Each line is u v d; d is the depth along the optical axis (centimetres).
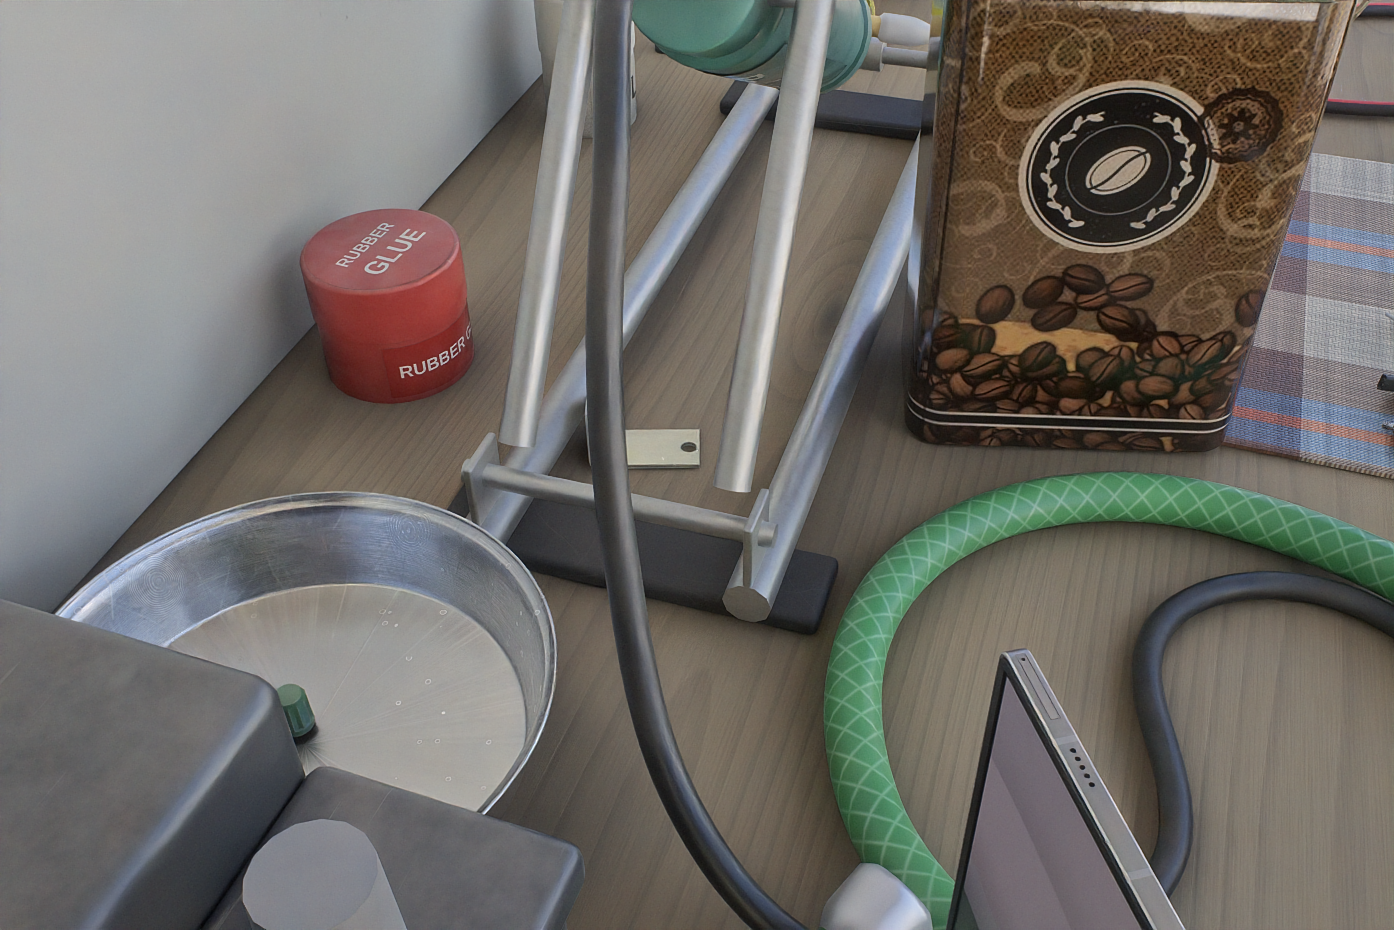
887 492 48.7
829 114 68.6
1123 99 40.9
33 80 39.5
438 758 38.9
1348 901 36.4
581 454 50.5
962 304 46.2
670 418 52.0
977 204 43.6
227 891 19.9
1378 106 68.5
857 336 52.2
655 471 49.8
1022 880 23.4
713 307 57.5
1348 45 75.4
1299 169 42.2
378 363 51.7
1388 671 42.3
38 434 42.5
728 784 39.5
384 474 49.9
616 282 32.4
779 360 54.7
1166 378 47.6
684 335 56.0
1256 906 36.4
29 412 41.9
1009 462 49.8
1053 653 43.0
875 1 80.8
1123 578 45.4
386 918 17.8
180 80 45.6
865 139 68.2
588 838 38.2
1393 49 75.0
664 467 49.8
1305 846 37.7
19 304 40.7
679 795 33.8
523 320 43.0
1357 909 36.2
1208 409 48.3
